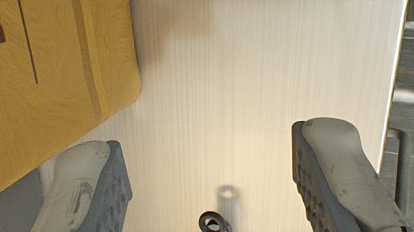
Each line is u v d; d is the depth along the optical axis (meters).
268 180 0.244
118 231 0.091
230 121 0.239
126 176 0.103
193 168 0.260
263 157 0.240
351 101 0.211
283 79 0.220
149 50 0.241
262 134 0.235
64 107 0.195
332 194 0.079
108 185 0.090
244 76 0.227
